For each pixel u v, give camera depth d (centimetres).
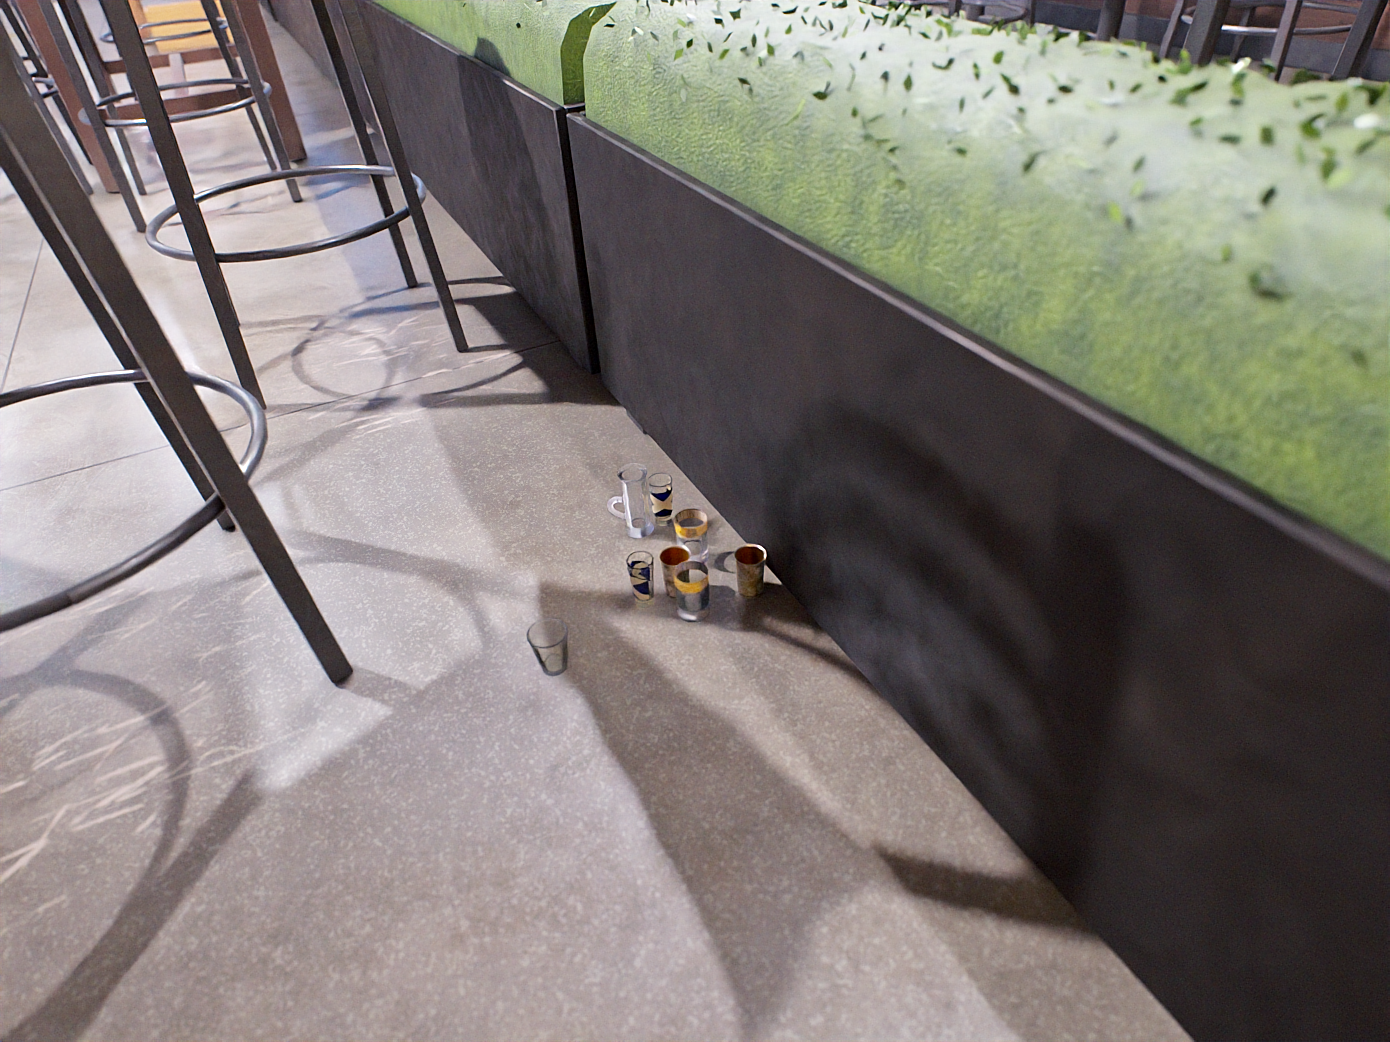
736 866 87.1
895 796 92.4
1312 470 48.3
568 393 164.0
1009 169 63.5
